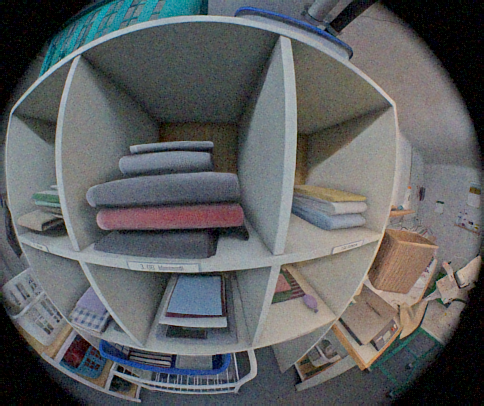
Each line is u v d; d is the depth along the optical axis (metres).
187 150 0.192
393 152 0.184
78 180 0.132
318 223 0.295
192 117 0.399
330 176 0.418
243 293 0.396
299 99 0.263
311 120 0.366
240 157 0.437
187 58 0.146
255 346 0.270
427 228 0.881
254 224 0.280
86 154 0.142
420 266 0.279
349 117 0.281
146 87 0.203
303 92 0.231
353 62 0.280
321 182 0.468
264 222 0.219
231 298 0.431
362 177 0.288
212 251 0.180
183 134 0.446
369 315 0.304
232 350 0.259
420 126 0.385
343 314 0.355
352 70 0.119
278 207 0.166
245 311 0.359
